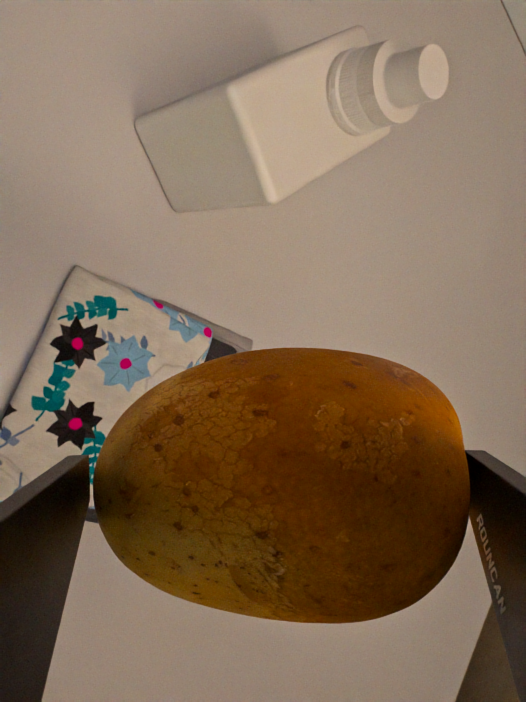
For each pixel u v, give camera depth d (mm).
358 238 546
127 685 451
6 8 328
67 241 370
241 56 433
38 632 97
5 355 356
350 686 646
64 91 355
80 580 411
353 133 349
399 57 308
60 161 360
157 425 110
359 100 323
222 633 508
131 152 389
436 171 608
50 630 102
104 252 387
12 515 88
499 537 104
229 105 302
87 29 359
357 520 94
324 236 517
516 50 672
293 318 507
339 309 543
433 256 627
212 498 101
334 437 97
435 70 306
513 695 2074
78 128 364
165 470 105
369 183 544
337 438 97
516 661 97
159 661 468
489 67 642
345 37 340
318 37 478
